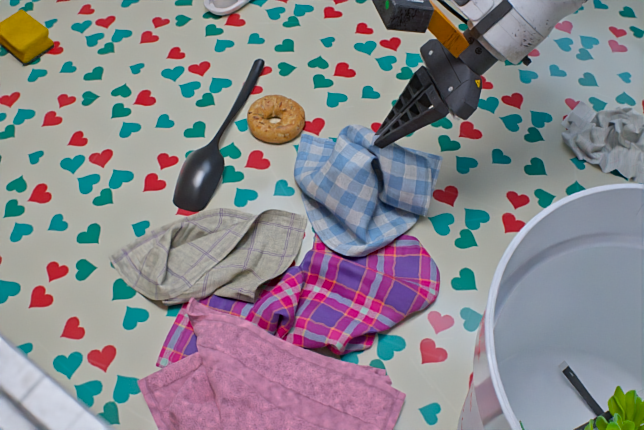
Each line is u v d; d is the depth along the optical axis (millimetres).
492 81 1089
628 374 788
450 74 785
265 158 998
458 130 1028
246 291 836
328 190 888
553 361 813
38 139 1023
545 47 1139
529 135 1024
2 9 1213
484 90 1077
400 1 683
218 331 811
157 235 920
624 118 996
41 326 844
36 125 1040
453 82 777
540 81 1091
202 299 860
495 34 731
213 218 936
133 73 1103
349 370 785
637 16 1195
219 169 962
